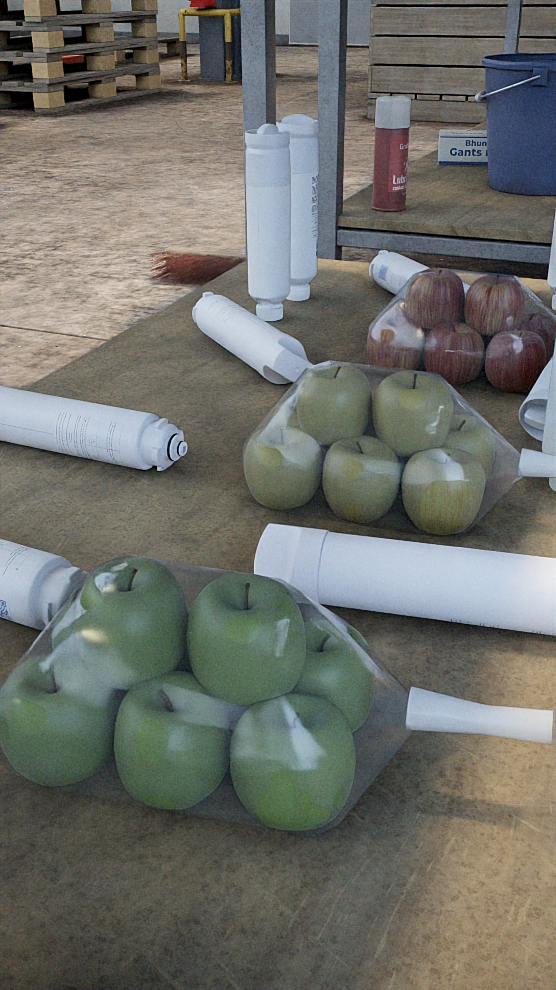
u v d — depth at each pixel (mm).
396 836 523
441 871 503
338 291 1430
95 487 883
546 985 447
